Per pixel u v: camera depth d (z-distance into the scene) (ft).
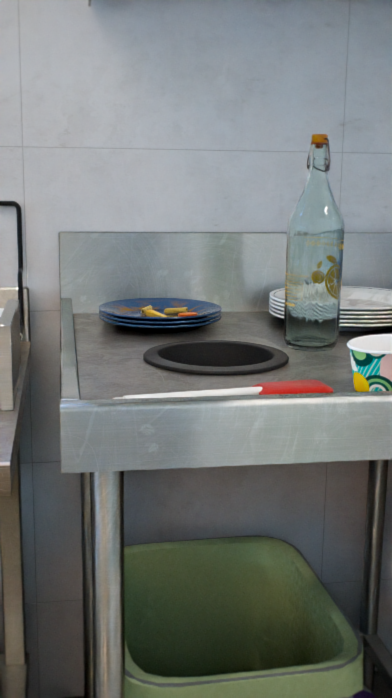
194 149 5.068
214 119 5.049
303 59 5.058
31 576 5.488
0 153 4.893
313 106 5.128
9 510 5.060
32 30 4.778
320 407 2.862
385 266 5.313
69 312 4.508
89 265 5.011
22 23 4.761
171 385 3.396
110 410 2.745
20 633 5.243
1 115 4.849
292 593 4.597
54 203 5.003
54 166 4.957
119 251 5.022
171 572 4.727
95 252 5.000
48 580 5.513
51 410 5.271
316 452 2.896
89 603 5.247
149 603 4.737
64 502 5.415
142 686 3.435
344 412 2.881
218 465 2.848
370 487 5.427
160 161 5.050
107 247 5.005
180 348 4.102
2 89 4.819
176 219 5.141
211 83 5.001
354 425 2.897
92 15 4.812
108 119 4.950
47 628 5.586
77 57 4.848
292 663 4.637
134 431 2.773
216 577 4.788
